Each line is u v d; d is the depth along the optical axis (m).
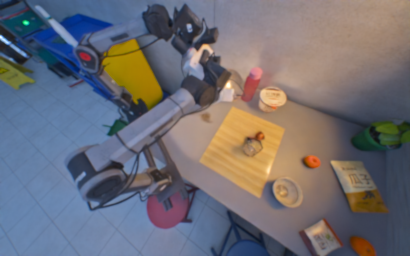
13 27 1.337
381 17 0.406
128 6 0.905
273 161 0.642
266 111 0.761
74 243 1.110
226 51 0.787
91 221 1.178
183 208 0.807
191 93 0.285
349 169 0.576
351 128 0.700
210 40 0.371
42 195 1.308
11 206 1.276
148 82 1.272
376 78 0.528
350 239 0.483
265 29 0.592
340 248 0.481
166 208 0.548
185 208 0.806
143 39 1.112
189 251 1.042
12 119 1.803
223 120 0.770
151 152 0.702
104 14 1.116
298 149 0.663
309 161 0.594
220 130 0.739
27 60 2.475
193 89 0.292
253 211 0.551
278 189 0.579
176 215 0.792
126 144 0.227
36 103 1.922
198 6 0.664
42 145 1.580
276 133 0.711
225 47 0.769
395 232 0.518
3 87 2.140
